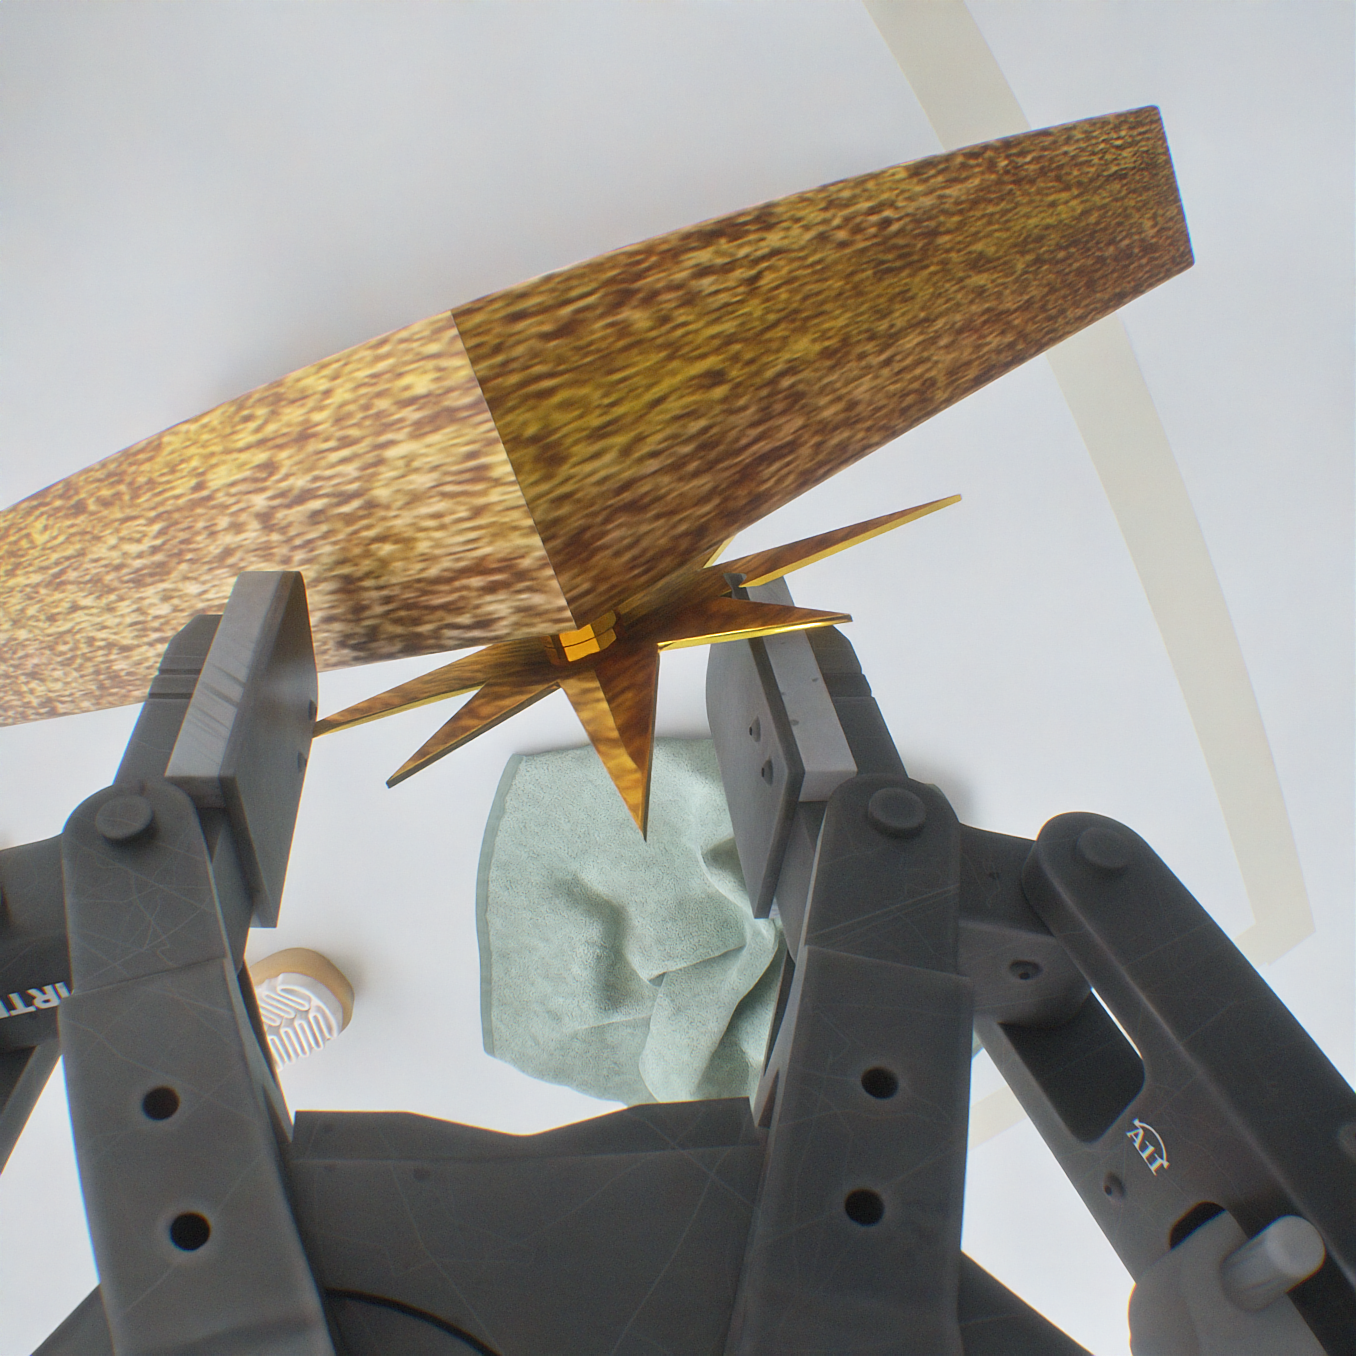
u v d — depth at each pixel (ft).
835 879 0.271
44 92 0.934
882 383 0.460
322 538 0.392
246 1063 0.190
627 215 1.120
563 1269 0.182
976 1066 1.717
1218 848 1.638
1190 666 1.485
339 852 1.348
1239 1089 0.223
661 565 0.392
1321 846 1.695
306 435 0.369
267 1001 1.337
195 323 1.074
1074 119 1.156
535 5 1.011
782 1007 0.310
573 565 0.366
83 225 1.004
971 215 0.492
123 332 1.059
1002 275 0.513
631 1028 1.520
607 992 1.446
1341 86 1.185
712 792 1.317
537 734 1.336
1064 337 0.559
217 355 1.092
